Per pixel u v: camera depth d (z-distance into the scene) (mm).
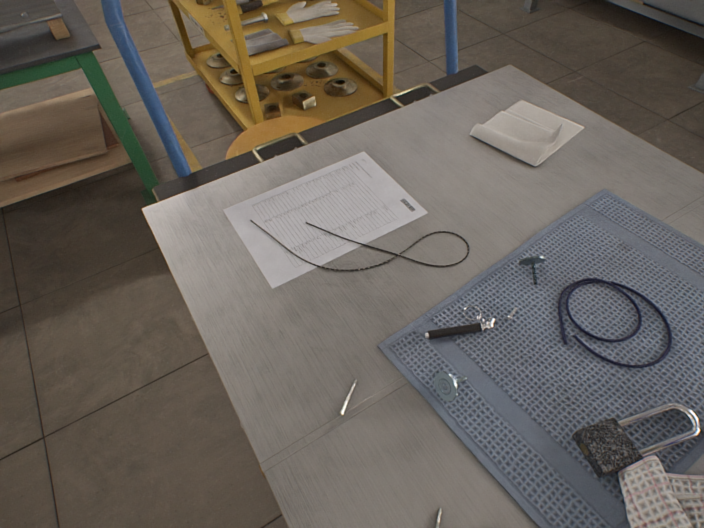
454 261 723
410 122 962
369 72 2315
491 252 731
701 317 640
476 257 726
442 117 969
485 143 908
